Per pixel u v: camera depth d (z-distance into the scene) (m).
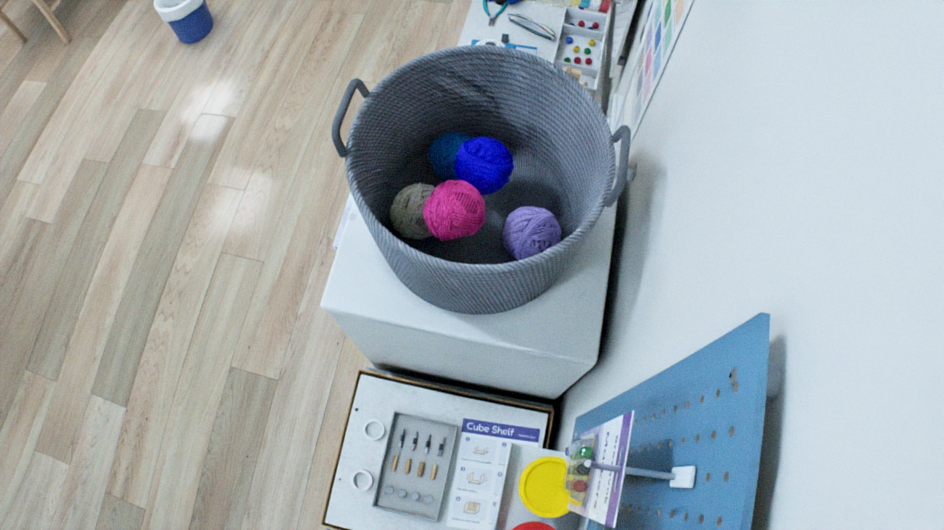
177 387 1.785
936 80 0.179
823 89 0.281
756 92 0.391
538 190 0.847
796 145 0.313
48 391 1.744
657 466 0.388
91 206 2.048
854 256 0.231
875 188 0.219
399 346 0.923
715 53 0.511
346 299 0.785
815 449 0.229
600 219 0.841
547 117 0.778
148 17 2.481
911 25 0.197
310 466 1.708
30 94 2.297
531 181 0.853
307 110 2.228
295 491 1.674
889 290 0.198
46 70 2.358
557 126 0.774
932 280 0.171
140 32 2.438
